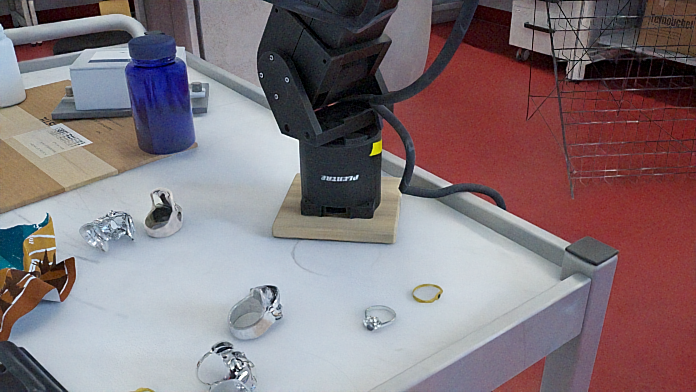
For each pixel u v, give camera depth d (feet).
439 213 1.619
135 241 1.487
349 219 1.529
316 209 1.536
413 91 1.211
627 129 9.393
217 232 1.552
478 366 1.138
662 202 7.409
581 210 7.271
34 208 1.674
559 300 1.231
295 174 1.831
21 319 1.265
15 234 1.443
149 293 1.337
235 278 1.380
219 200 1.698
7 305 1.223
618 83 11.291
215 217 1.617
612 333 5.393
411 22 10.448
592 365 1.443
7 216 1.638
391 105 1.542
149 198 1.714
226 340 1.104
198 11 8.746
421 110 10.214
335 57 1.317
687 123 9.573
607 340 5.316
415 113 10.099
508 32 14.659
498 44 13.733
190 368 1.137
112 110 2.204
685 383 4.865
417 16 10.473
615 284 6.009
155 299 1.318
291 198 1.628
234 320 1.238
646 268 6.232
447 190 1.612
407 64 10.794
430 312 1.268
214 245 1.500
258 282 1.366
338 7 1.268
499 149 8.815
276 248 1.484
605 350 5.209
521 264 1.411
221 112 2.290
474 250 1.464
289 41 1.380
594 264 1.272
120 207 1.672
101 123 2.171
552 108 10.214
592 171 7.783
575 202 7.441
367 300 1.305
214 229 1.565
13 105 2.350
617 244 6.625
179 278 1.383
